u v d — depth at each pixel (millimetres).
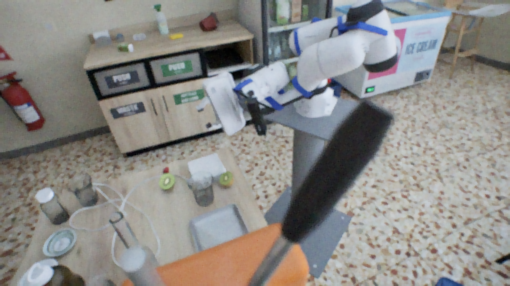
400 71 2989
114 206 933
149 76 2125
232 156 1104
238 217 864
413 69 3050
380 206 1968
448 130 2610
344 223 1859
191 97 2352
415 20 2653
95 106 2652
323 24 975
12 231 1937
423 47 2912
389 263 1635
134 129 2327
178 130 2490
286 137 2647
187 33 2349
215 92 800
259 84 845
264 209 1993
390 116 141
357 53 730
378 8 715
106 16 2256
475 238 1714
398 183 2127
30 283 591
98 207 932
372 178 2181
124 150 2403
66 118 2602
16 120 2430
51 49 2226
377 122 141
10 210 2090
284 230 183
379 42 748
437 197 1996
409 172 2210
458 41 3235
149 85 2176
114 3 2224
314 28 991
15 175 2406
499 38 3546
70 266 761
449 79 3432
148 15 2383
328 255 1688
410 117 2807
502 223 1794
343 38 742
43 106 2453
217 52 2676
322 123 1199
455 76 3494
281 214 1937
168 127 2435
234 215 877
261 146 2557
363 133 144
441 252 1658
